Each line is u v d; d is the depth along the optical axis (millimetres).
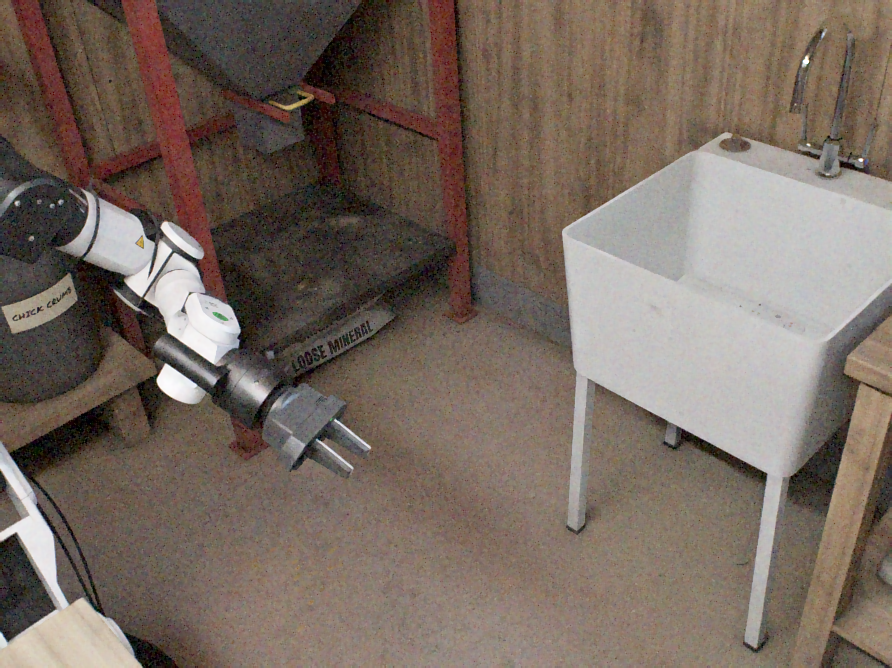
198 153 3035
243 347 2587
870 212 1898
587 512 2432
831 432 1835
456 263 3018
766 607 2008
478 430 2706
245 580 2325
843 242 1967
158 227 1416
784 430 1696
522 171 2767
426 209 3193
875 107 1923
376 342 3073
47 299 2408
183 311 1295
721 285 2235
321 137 3250
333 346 2977
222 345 1243
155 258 1425
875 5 1831
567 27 2403
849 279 1991
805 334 2071
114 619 2255
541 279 2927
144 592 2314
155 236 1419
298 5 2344
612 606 2196
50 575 1372
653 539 2347
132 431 2724
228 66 2338
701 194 2171
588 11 2332
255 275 2878
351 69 3138
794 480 2475
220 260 2962
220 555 2394
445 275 3286
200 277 1481
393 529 2427
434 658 2115
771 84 2067
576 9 2356
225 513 2509
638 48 2276
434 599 2244
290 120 2630
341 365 2987
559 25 2418
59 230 1269
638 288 1781
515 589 2252
